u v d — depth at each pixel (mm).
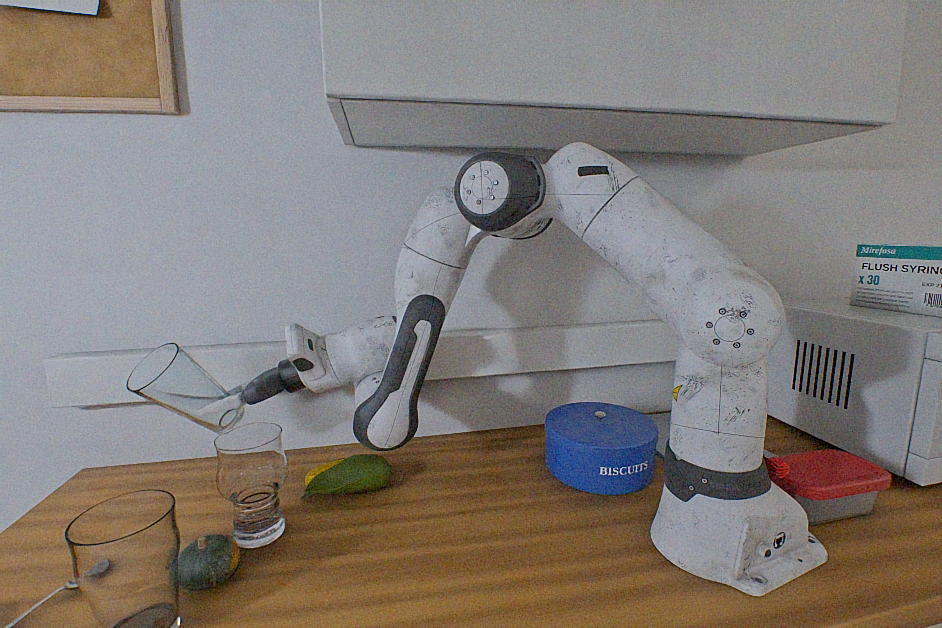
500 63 562
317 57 794
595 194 550
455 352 883
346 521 664
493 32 554
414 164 858
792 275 1075
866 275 897
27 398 788
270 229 825
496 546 606
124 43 720
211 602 514
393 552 597
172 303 812
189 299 817
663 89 611
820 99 663
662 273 511
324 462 840
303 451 885
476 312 930
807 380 890
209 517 675
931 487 714
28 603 509
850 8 649
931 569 540
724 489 525
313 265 851
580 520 658
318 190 831
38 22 691
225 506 703
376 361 704
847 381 809
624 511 678
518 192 550
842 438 822
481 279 921
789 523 553
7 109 697
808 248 1072
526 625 481
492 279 926
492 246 914
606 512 676
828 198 1060
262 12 766
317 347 693
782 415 952
